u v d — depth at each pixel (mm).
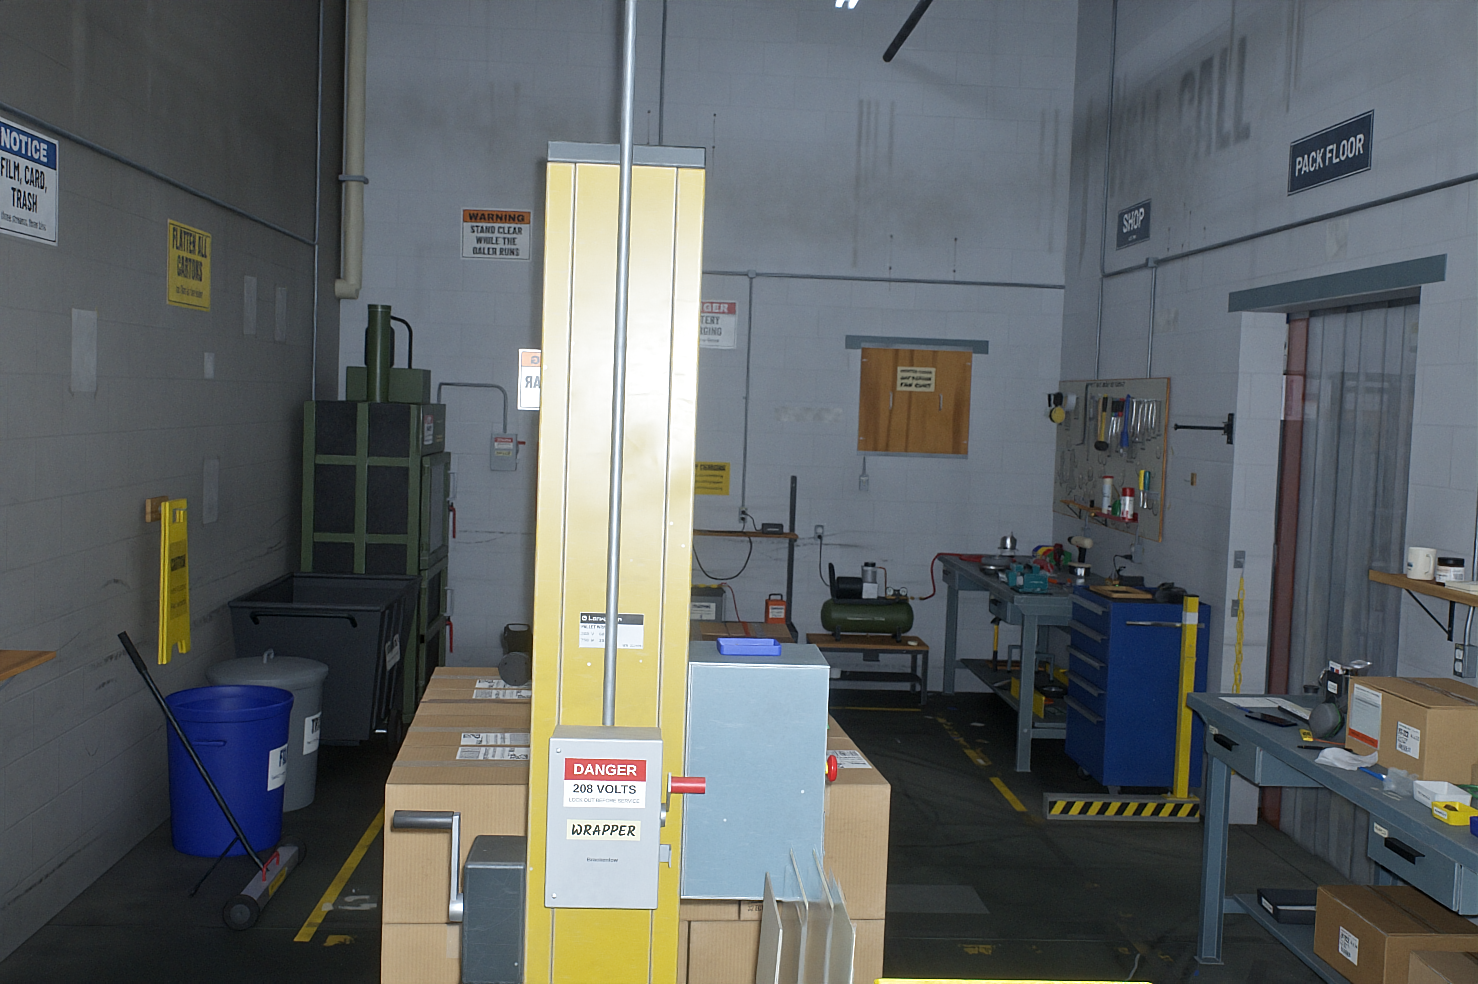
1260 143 6251
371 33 8878
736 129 9035
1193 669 6497
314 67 8112
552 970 2061
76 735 5033
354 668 6626
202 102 6172
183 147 5948
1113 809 6499
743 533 8933
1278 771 4329
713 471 9148
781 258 9099
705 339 9100
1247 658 6482
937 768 7324
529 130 8966
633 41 1967
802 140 9062
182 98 5915
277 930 4837
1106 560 8173
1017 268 9185
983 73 9100
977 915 5225
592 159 1996
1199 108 6979
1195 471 6875
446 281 8992
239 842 5575
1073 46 9121
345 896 5182
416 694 8304
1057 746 7900
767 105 9037
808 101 9050
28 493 4581
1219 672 6506
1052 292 9207
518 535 9111
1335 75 5571
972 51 9088
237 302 6782
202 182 6208
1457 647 4518
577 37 8948
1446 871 3288
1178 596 6655
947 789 6930
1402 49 5069
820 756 2053
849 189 9097
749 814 2052
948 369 9182
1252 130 6340
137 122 5420
